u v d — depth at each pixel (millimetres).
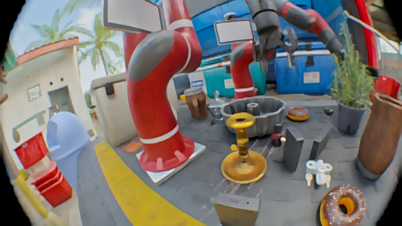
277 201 161
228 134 466
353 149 151
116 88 531
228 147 384
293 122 414
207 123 613
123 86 565
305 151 252
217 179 264
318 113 406
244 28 643
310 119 389
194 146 386
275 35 242
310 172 181
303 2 692
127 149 469
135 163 375
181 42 273
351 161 130
